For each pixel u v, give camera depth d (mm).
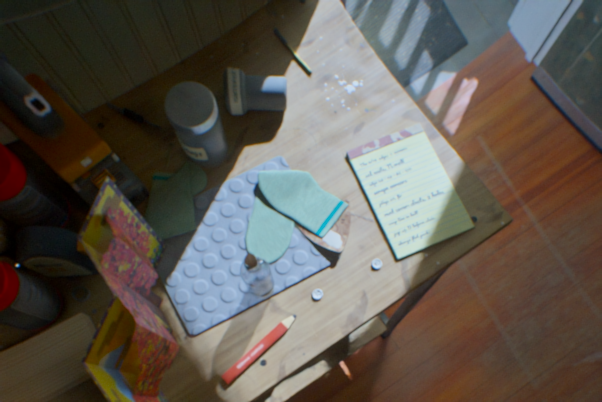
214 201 579
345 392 1372
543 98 1589
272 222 569
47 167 592
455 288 1444
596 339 1405
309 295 554
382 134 603
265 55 630
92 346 373
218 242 567
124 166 546
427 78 1615
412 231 567
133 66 629
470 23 1652
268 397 1230
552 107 1581
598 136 1511
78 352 520
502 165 1539
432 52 1628
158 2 595
